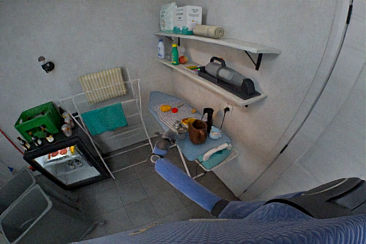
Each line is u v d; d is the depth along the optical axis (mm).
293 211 116
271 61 682
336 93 451
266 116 857
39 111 1138
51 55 958
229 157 1381
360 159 397
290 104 684
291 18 470
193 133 997
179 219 1300
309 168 674
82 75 1242
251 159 1112
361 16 216
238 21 724
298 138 700
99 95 1374
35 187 681
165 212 1364
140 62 1475
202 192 612
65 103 1305
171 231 122
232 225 136
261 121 907
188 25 847
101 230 1120
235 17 724
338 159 505
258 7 571
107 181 1637
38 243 488
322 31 388
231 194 1528
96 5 887
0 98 835
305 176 702
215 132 1169
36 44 817
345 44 333
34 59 882
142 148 2115
